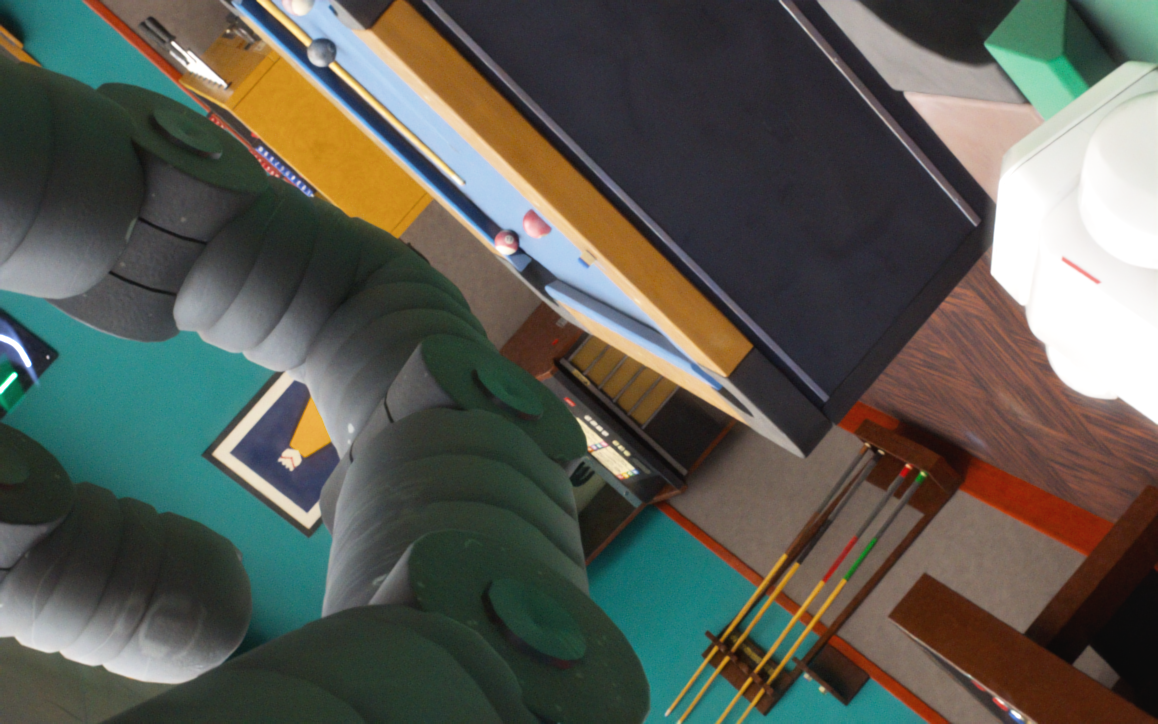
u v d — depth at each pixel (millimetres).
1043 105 779
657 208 2476
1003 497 5705
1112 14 745
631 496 7209
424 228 7062
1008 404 4905
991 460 5804
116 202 119
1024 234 484
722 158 2496
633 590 7082
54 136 116
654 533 7277
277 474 7073
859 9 840
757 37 2470
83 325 6632
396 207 5324
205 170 125
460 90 2300
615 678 92
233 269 128
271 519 7118
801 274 2594
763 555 6544
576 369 6827
